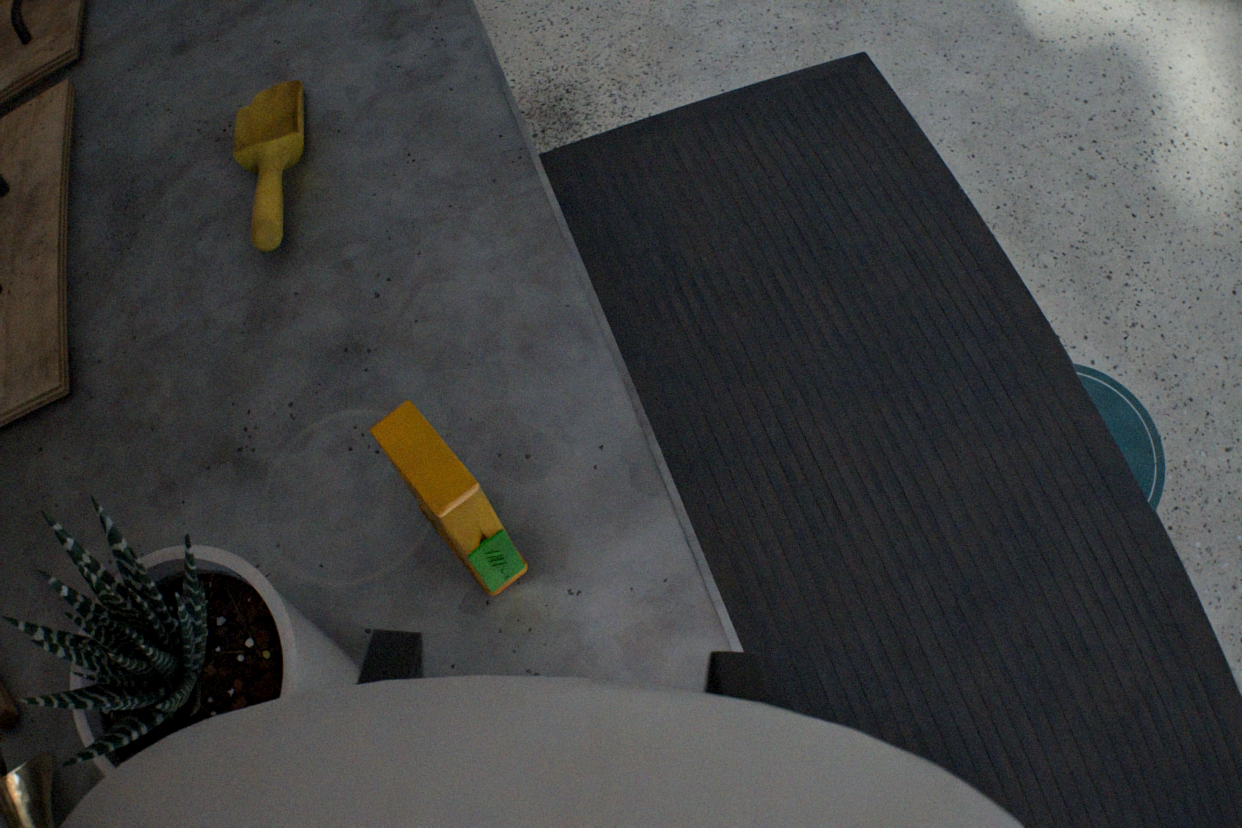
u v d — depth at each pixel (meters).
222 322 0.567
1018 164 1.667
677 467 1.493
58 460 0.541
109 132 0.660
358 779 0.051
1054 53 1.777
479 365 0.532
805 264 1.617
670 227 1.678
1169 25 1.795
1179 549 1.340
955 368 1.507
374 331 0.550
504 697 0.060
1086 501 1.388
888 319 1.556
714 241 1.656
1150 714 1.241
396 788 0.050
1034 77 1.753
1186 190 1.609
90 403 0.555
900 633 1.344
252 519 0.509
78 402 0.557
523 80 1.878
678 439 1.511
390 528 0.498
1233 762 1.184
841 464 1.461
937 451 1.452
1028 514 1.392
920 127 1.723
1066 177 1.645
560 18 1.946
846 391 1.512
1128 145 1.664
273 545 0.501
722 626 0.457
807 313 1.578
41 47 0.703
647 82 1.838
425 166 0.598
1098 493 1.391
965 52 1.796
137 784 0.055
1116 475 1.400
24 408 0.547
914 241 1.615
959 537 1.393
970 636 1.329
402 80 0.635
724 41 1.866
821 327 1.563
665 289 1.626
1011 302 1.545
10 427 0.557
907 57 1.802
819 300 1.586
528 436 0.511
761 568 1.409
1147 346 1.488
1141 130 1.676
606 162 1.756
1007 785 1.232
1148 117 1.689
